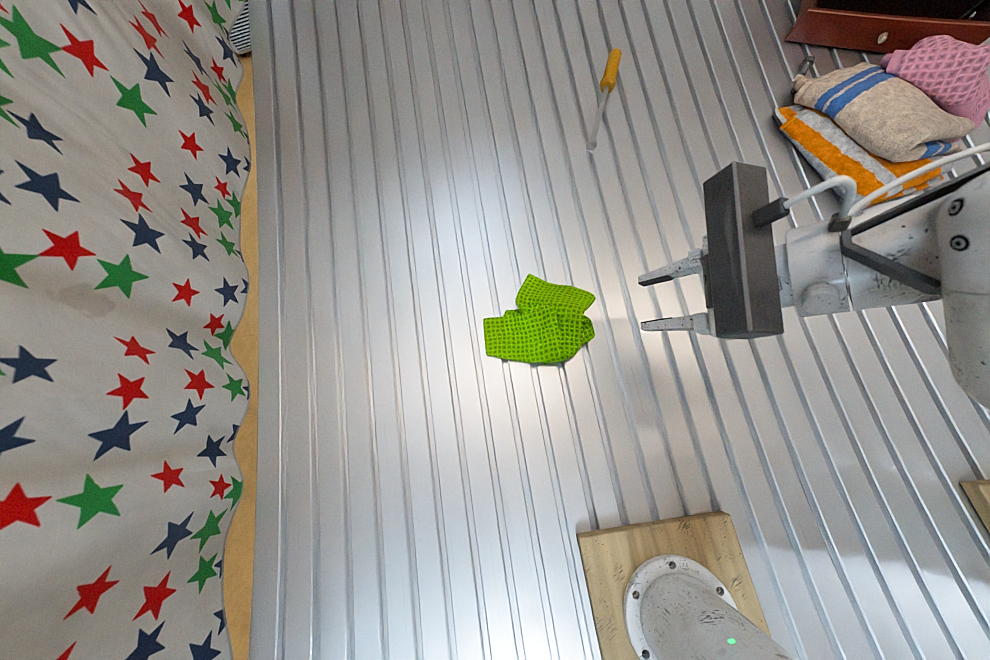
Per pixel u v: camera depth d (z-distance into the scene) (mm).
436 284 510
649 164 557
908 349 489
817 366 480
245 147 553
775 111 563
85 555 290
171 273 396
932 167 221
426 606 412
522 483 445
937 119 484
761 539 431
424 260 519
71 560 282
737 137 567
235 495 432
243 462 1246
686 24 621
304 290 508
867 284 242
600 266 515
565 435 457
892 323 492
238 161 533
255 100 588
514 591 426
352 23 626
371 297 505
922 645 406
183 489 370
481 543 427
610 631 391
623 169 555
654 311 499
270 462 451
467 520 435
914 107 489
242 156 541
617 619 394
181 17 500
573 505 437
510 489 442
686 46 611
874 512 436
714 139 567
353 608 413
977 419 462
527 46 614
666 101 585
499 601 413
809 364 479
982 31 557
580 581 418
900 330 494
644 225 531
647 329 366
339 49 617
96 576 301
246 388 467
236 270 490
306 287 511
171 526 355
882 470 447
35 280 298
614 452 452
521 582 417
